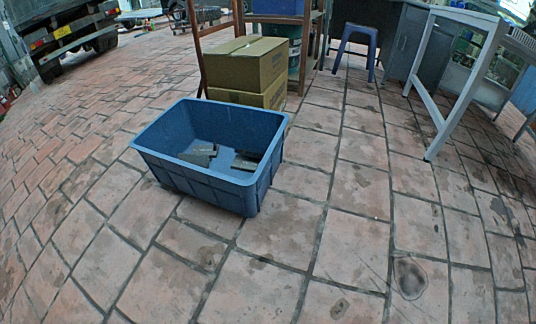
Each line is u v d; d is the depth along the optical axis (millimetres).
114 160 894
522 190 673
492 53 388
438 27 945
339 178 800
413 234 606
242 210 650
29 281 400
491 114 1338
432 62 1146
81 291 444
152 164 656
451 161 860
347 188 764
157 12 5982
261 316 464
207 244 615
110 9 2492
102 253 555
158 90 1444
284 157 888
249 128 799
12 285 355
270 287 523
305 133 1004
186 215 688
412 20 1097
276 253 596
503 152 924
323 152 907
